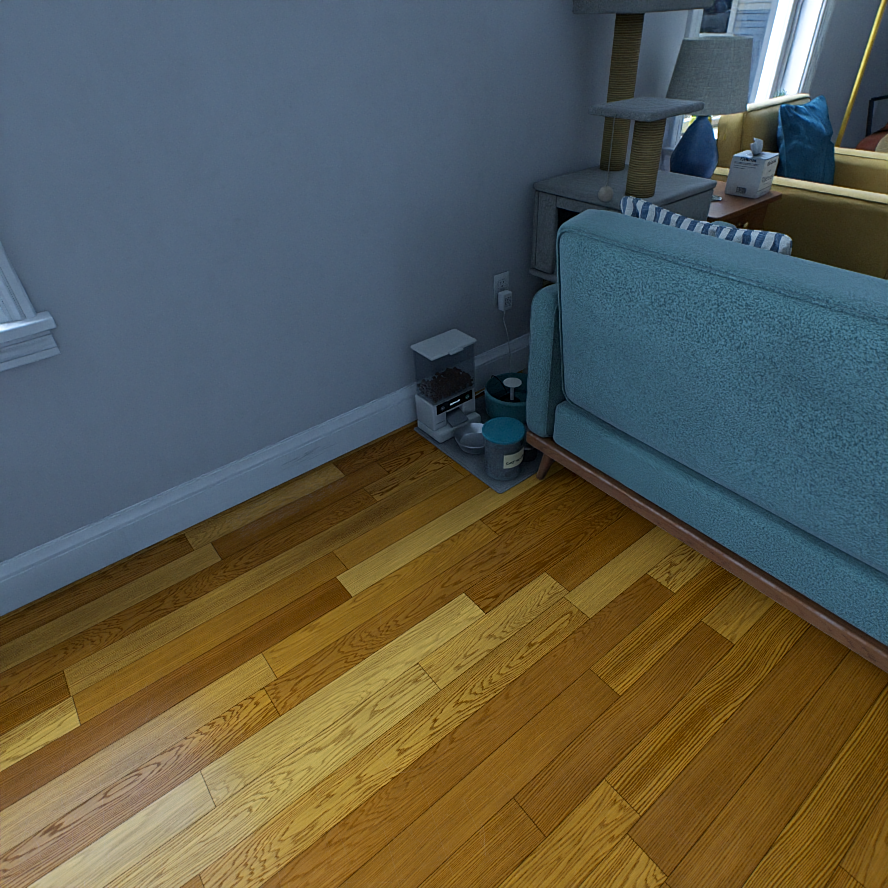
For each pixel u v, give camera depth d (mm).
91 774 1126
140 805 1078
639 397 1272
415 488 1752
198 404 1522
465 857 991
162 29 1123
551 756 1117
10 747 1174
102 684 1278
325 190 1472
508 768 1103
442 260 1806
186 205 1290
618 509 1644
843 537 1048
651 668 1254
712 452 1192
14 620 1425
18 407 1265
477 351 2093
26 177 1097
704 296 1018
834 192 1975
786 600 1190
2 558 1389
